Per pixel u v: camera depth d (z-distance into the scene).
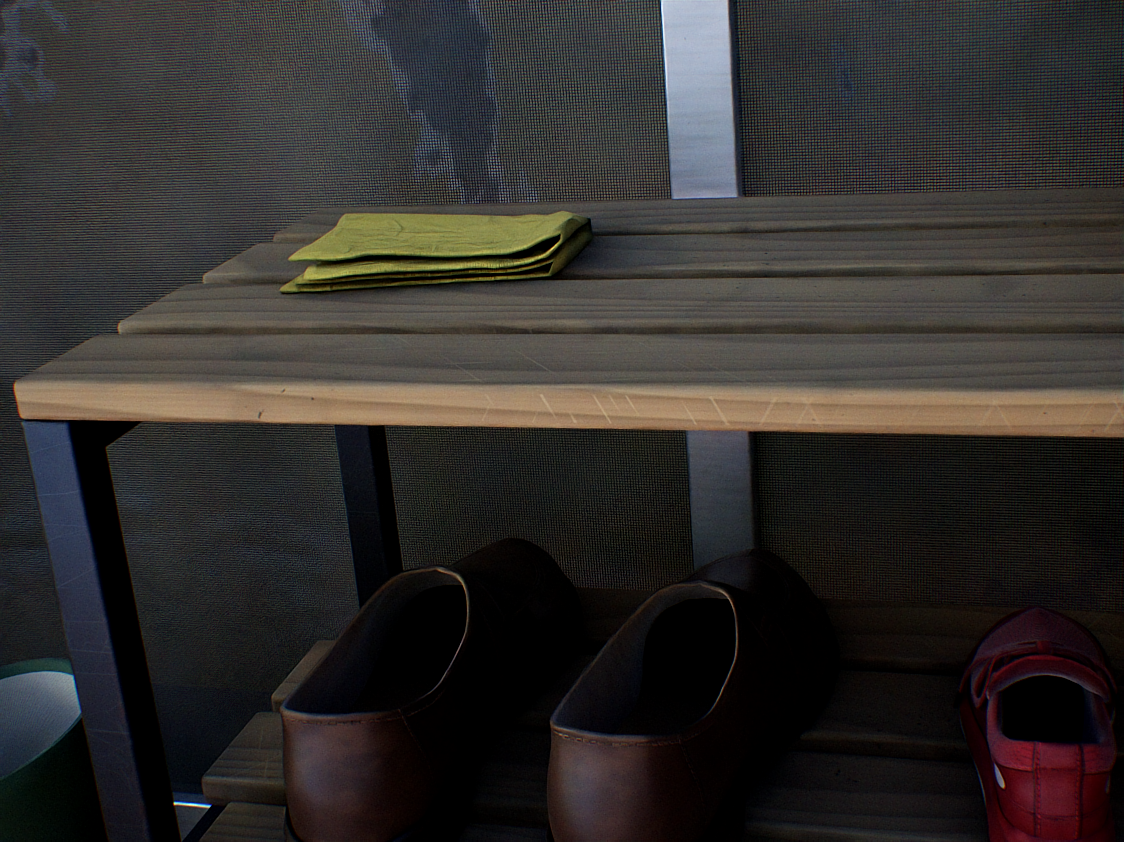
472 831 0.676
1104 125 0.771
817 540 0.887
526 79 0.898
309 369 0.576
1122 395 0.484
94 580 0.615
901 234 0.689
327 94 0.934
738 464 0.872
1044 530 0.850
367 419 0.558
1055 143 0.780
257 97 0.946
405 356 0.581
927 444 0.908
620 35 0.819
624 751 0.581
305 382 0.562
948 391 0.499
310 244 0.701
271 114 0.948
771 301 0.608
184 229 0.990
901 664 0.787
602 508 0.916
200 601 1.018
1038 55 0.768
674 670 0.768
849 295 0.607
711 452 0.874
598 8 0.818
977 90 0.834
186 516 0.998
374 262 0.673
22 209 1.017
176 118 0.905
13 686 0.770
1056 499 0.899
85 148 0.927
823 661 0.756
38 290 1.035
